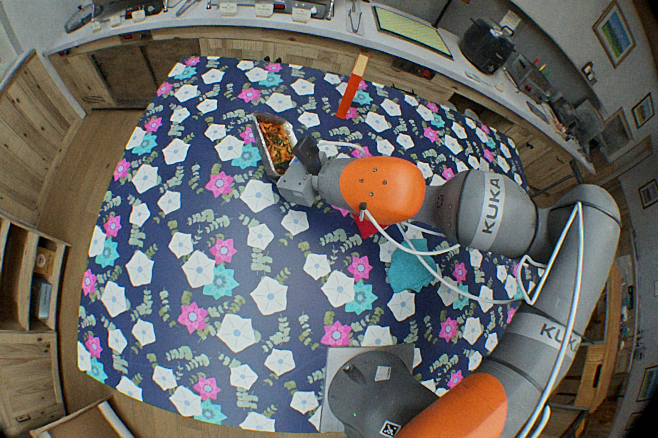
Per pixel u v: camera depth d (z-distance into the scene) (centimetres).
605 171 213.2
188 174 62.8
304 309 55.4
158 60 105.7
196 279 52.9
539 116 110.6
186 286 51.7
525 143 134.9
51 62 71.9
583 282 15.2
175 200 59.2
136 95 128.1
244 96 77.4
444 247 69.5
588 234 16.2
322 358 51.3
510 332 22.2
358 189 39.0
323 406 44.7
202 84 76.7
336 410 41.7
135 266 50.0
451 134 91.6
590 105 110.9
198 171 63.7
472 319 61.5
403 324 57.9
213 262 55.4
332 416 43.8
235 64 83.6
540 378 13.3
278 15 86.2
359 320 56.6
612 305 50.1
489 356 22.1
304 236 62.6
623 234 168.8
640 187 139.6
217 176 64.3
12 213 64.9
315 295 57.3
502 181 28.4
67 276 92.0
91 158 124.8
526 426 6.5
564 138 115.9
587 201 17.6
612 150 153.2
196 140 67.3
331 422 43.0
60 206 105.8
